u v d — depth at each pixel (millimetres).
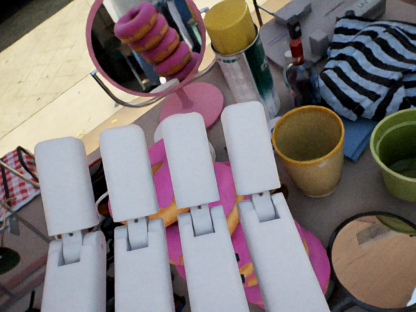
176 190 105
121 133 104
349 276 382
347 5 619
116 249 100
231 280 91
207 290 89
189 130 105
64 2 3101
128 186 103
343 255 396
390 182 393
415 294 352
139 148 105
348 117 475
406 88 458
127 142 104
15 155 1500
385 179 405
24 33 3049
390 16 581
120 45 492
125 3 462
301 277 90
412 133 403
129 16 472
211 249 97
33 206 647
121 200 103
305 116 417
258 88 489
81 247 100
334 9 625
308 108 405
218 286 90
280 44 627
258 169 106
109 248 493
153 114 665
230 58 442
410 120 391
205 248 97
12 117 2344
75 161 103
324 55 577
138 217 103
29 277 559
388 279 367
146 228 104
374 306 359
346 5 620
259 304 383
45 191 102
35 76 2542
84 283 93
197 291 89
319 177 394
